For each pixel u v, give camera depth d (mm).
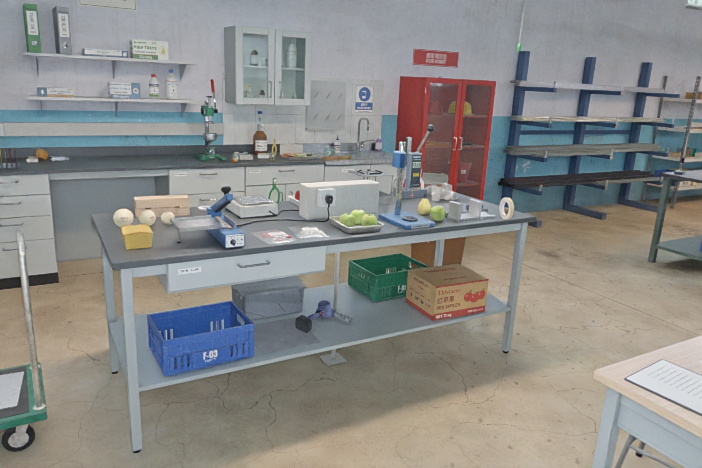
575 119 6656
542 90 6087
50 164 3977
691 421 1388
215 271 2256
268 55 4601
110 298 2765
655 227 5156
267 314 2926
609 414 1624
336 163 4832
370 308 3110
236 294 2952
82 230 4505
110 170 3946
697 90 7362
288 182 4676
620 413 1614
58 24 3845
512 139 6514
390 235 2611
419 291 3078
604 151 6754
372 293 3189
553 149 6583
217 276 2266
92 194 4474
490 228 2981
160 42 4252
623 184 7818
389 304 3179
